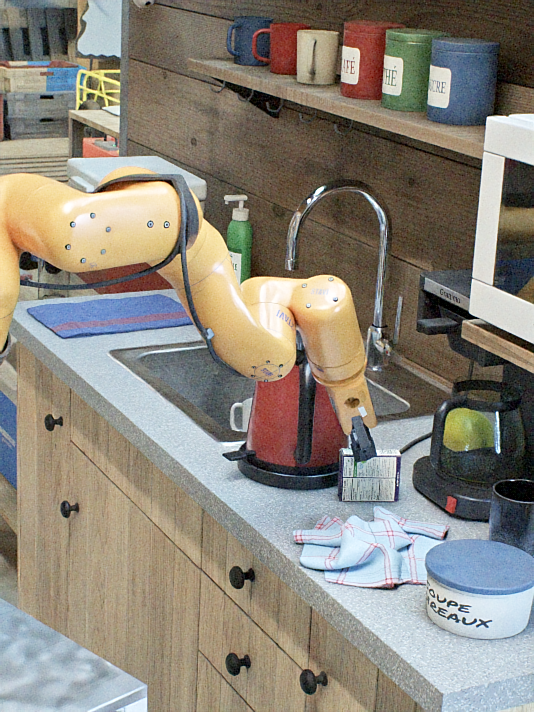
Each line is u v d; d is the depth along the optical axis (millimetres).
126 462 2546
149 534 2481
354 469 2101
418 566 1912
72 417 2782
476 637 1738
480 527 2051
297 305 1813
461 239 2559
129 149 3896
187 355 2780
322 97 2539
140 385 2564
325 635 1941
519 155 1753
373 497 2116
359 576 1874
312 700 1994
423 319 2114
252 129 3239
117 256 1576
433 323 2019
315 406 2131
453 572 1747
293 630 2025
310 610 1976
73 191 1561
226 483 2160
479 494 2066
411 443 2336
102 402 2508
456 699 1628
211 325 1746
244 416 2722
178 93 3578
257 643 2135
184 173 3303
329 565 1880
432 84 2308
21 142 10138
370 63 2510
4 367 3705
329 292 1810
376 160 2786
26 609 3186
